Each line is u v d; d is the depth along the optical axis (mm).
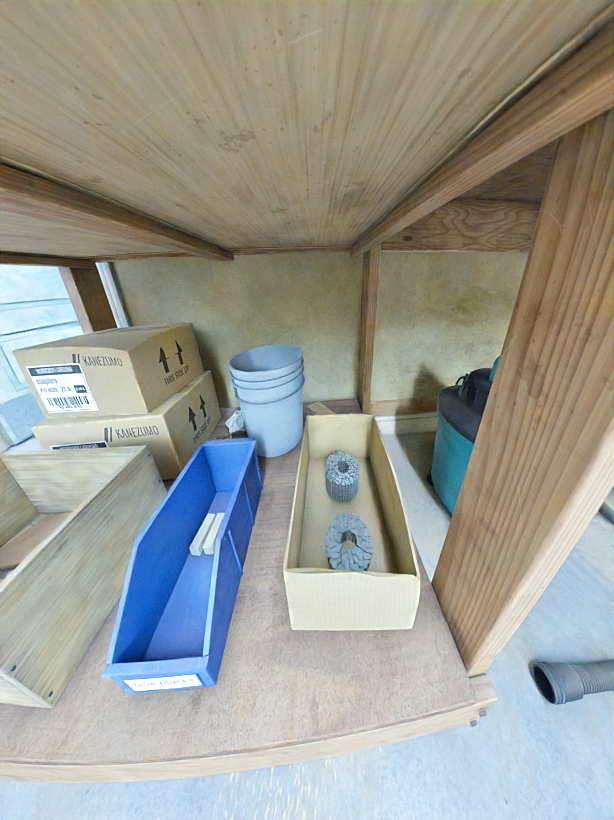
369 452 535
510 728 309
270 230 397
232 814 259
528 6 73
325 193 245
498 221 641
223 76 101
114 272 653
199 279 688
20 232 289
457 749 298
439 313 812
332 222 361
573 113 95
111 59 86
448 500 579
